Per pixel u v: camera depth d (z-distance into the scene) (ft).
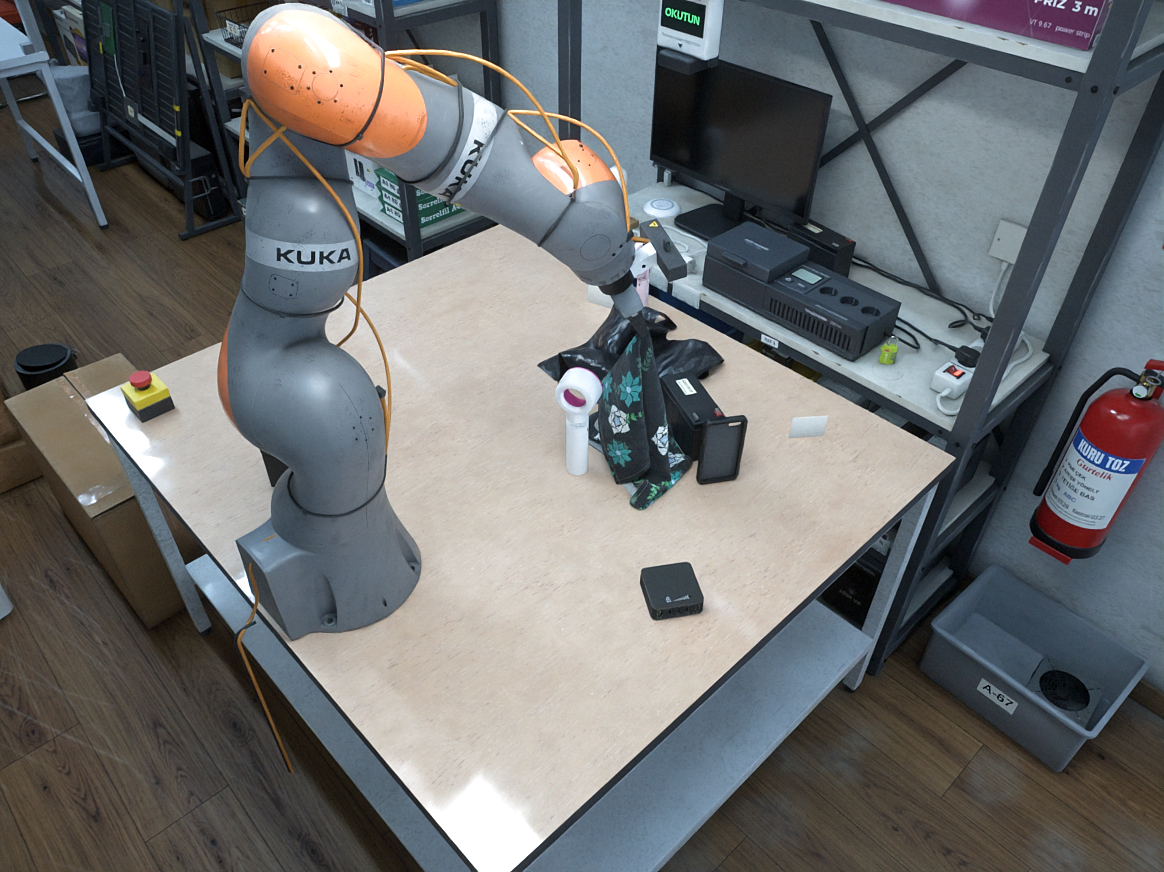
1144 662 6.514
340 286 3.534
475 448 5.426
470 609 4.492
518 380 5.949
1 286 11.607
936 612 7.596
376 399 3.821
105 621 7.492
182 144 11.816
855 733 6.722
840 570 4.763
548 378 5.967
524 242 7.395
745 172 6.848
